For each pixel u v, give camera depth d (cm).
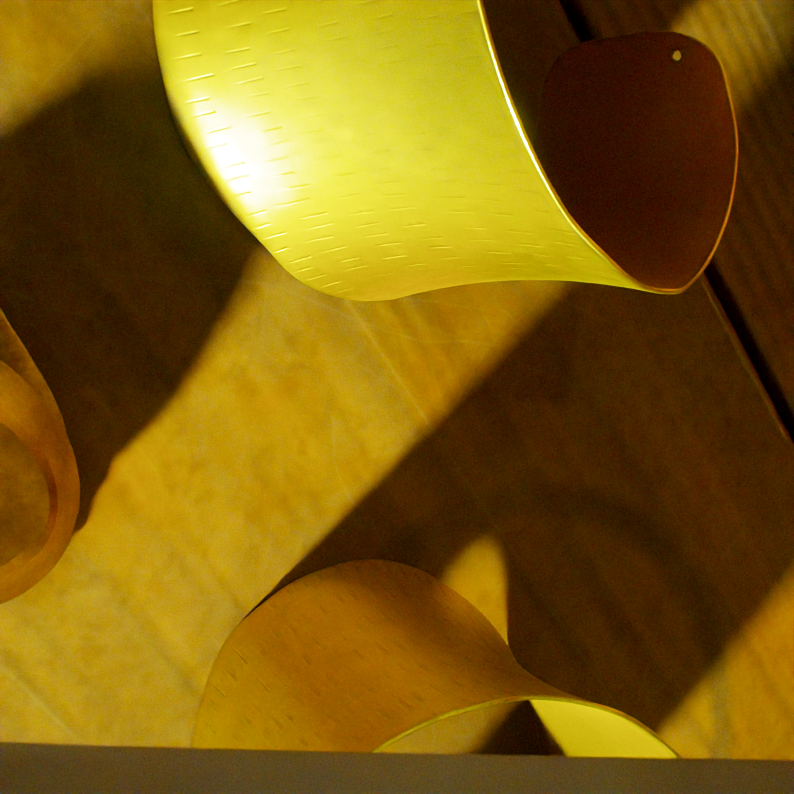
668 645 26.6
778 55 26.6
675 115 22.0
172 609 21.9
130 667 21.7
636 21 25.0
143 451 21.4
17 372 19.9
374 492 23.4
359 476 23.2
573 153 23.2
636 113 22.4
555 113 23.6
